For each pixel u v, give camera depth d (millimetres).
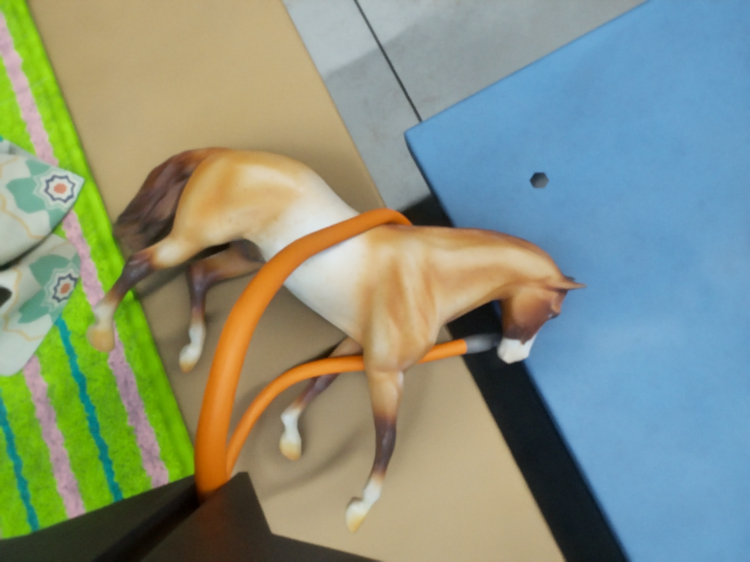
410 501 238
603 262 238
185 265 276
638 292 233
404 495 239
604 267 237
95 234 285
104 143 297
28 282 250
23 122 305
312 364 232
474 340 237
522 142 253
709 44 243
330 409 251
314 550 75
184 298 274
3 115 308
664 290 231
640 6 252
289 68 282
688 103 241
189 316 272
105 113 300
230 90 287
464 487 235
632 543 219
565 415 231
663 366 227
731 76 239
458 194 255
